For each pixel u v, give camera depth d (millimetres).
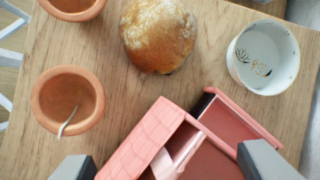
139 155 177
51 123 195
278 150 307
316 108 326
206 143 235
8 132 238
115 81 259
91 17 199
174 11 209
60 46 245
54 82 210
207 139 239
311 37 311
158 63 222
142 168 168
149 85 267
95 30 252
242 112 251
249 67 278
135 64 236
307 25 378
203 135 178
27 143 242
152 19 204
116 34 257
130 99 263
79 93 243
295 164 314
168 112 185
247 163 56
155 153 170
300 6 406
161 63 223
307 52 311
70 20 194
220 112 276
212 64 282
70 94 239
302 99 312
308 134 331
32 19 238
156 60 218
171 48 214
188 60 276
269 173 51
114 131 261
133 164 175
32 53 240
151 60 219
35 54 240
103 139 258
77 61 250
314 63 314
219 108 275
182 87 275
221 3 282
